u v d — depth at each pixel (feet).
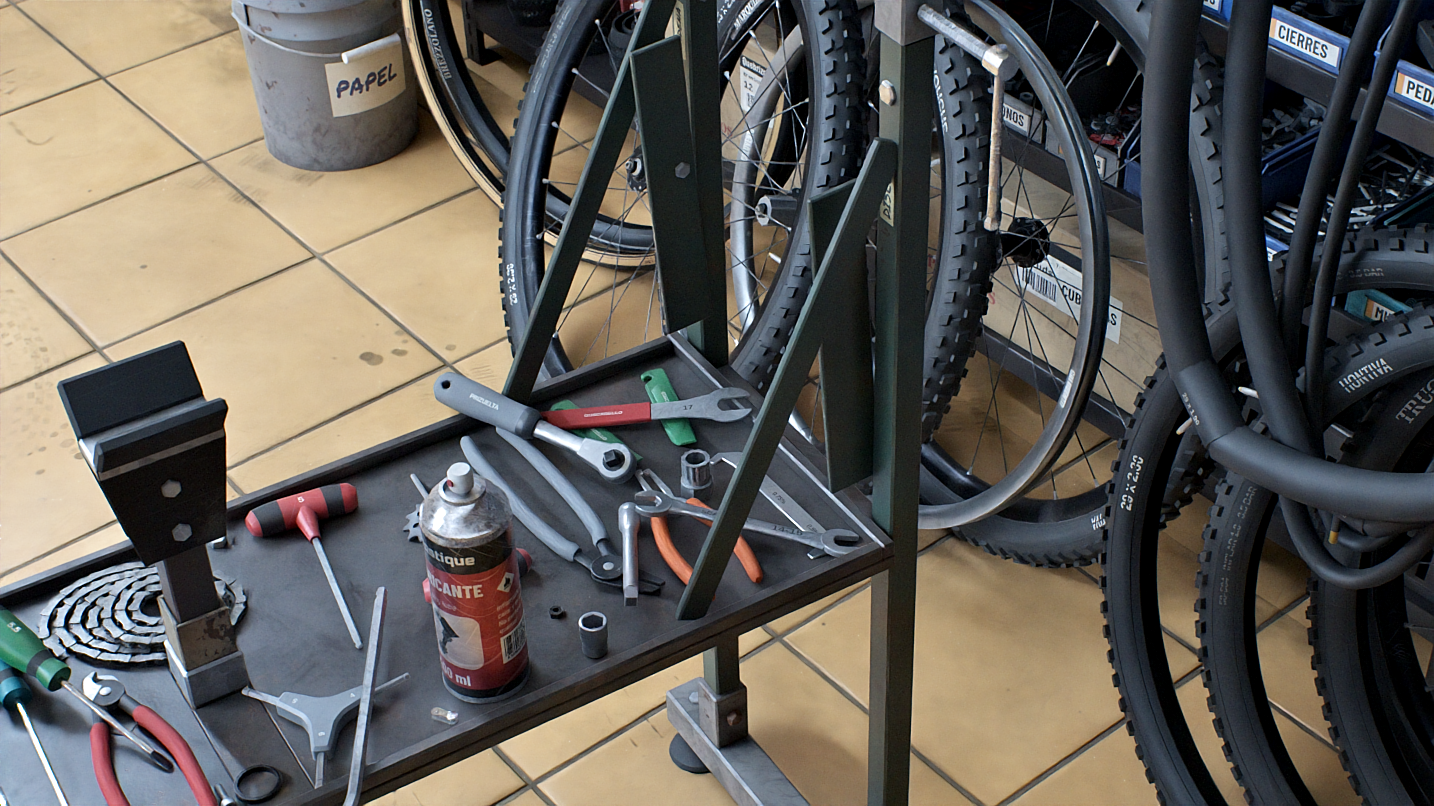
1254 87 6.137
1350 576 6.494
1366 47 5.940
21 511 8.788
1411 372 6.342
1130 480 7.070
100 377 4.866
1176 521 8.534
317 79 10.423
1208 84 7.017
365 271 10.067
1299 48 7.038
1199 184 7.047
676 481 5.898
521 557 5.583
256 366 9.513
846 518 5.725
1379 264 6.203
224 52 11.755
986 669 7.925
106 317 9.837
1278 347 6.366
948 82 7.469
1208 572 6.902
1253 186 6.250
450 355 9.535
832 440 5.483
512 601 5.127
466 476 4.933
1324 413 6.526
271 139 10.814
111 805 4.996
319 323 9.753
